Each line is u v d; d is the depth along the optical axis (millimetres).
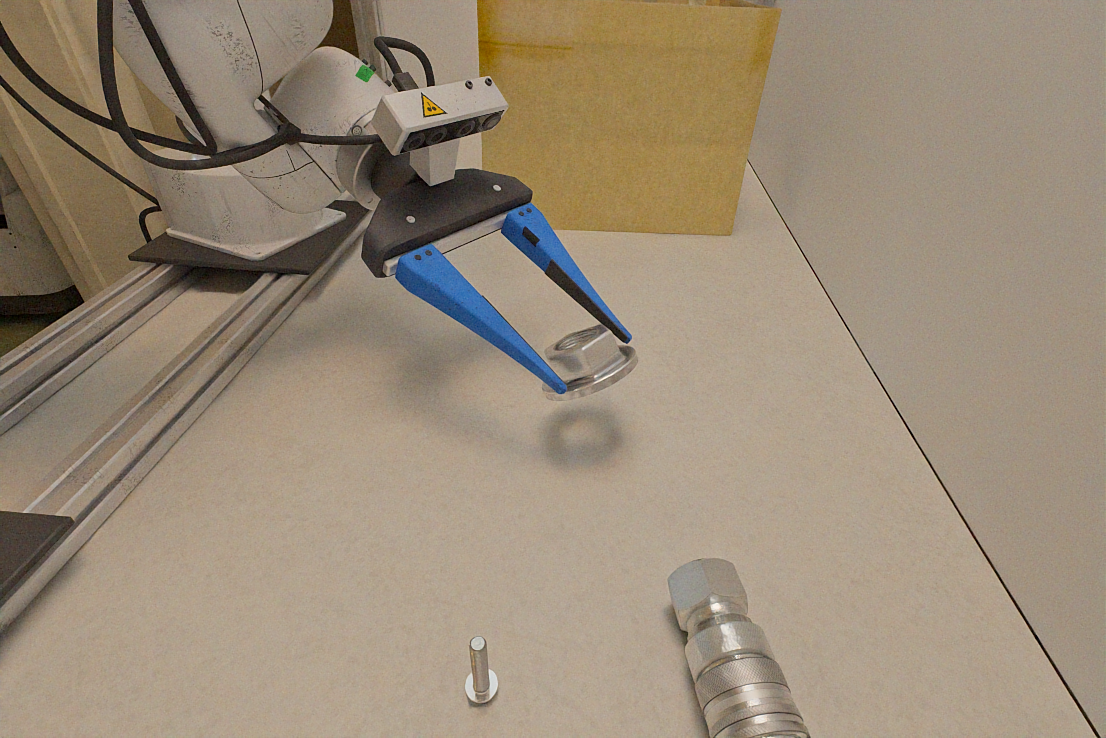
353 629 302
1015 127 361
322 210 643
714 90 627
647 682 286
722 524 365
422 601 316
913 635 311
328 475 386
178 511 359
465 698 277
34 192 1053
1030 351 333
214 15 310
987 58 394
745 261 672
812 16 738
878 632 312
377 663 288
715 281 629
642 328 547
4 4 868
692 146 669
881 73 540
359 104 389
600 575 332
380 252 352
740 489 389
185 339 506
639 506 374
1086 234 303
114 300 496
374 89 399
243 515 358
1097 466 286
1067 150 320
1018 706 285
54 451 395
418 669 287
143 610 307
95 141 982
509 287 602
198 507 361
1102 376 287
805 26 761
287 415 432
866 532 364
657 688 284
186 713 268
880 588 333
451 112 351
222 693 276
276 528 351
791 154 769
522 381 475
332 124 391
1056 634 302
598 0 565
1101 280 292
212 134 351
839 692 286
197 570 327
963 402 385
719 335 542
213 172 528
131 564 329
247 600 313
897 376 466
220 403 440
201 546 339
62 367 449
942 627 316
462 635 301
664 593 325
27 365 421
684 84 620
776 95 860
